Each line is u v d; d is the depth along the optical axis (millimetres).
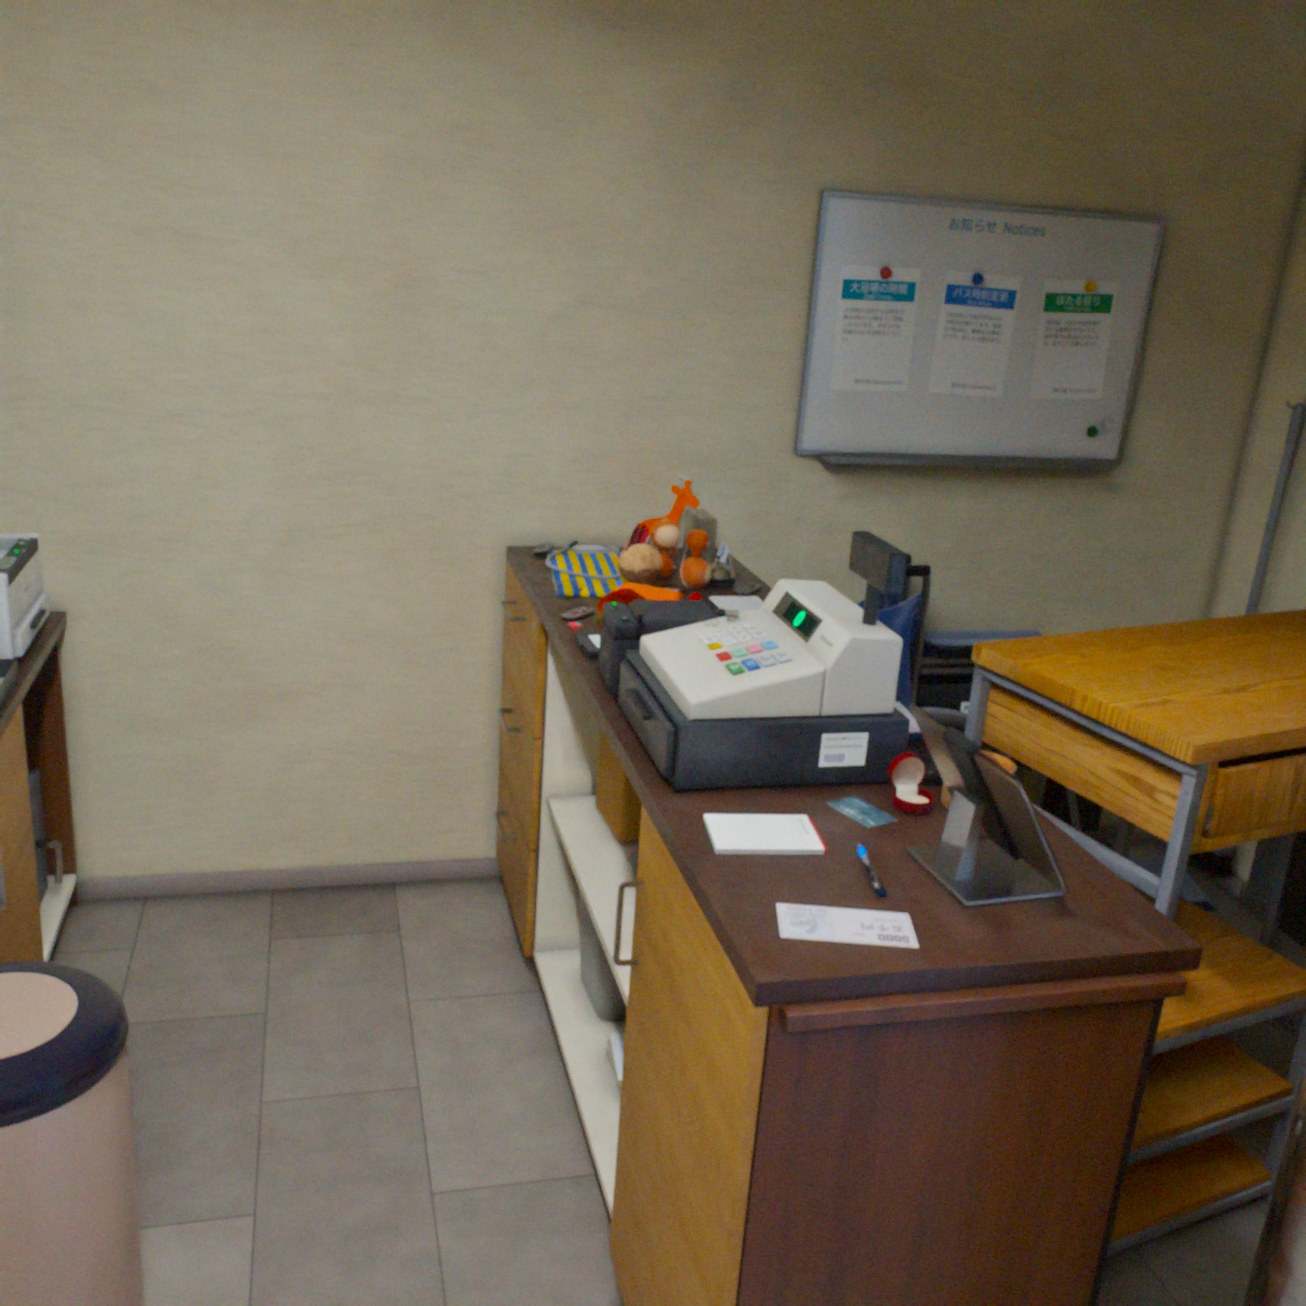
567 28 2784
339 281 2836
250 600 3014
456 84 2766
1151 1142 2183
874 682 1844
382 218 2816
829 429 3214
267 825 3203
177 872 3186
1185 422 3469
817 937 1457
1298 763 2021
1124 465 3466
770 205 3012
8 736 2344
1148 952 1482
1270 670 2275
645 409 3096
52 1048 1538
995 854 1676
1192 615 3677
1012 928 1509
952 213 3113
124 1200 1665
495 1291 2086
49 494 2833
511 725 3057
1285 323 3385
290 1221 2199
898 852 1678
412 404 2960
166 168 2684
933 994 1416
